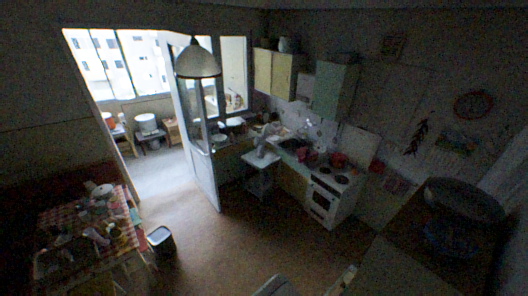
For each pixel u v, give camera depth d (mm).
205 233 2737
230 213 3038
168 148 4454
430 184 879
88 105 2255
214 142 2996
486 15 1488
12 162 2077
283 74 2900
